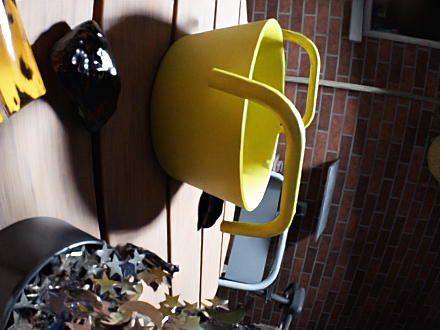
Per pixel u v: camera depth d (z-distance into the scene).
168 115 0.178
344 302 1.890
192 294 0.330
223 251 0.439
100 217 0.163
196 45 0.179
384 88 1.468
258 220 0.948
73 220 0.135
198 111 0.166
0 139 0.090
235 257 0.925
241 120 0.153
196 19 0.226
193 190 0.285
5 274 0.078
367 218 1.689
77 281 0.100
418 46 1.341
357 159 1.622
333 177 1.591
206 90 0.163
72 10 0.109
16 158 0.098
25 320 0.076
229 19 0.298
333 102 1.584
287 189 0.156
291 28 1.545
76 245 0.101
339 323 1.950
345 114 1.579
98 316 0.097
